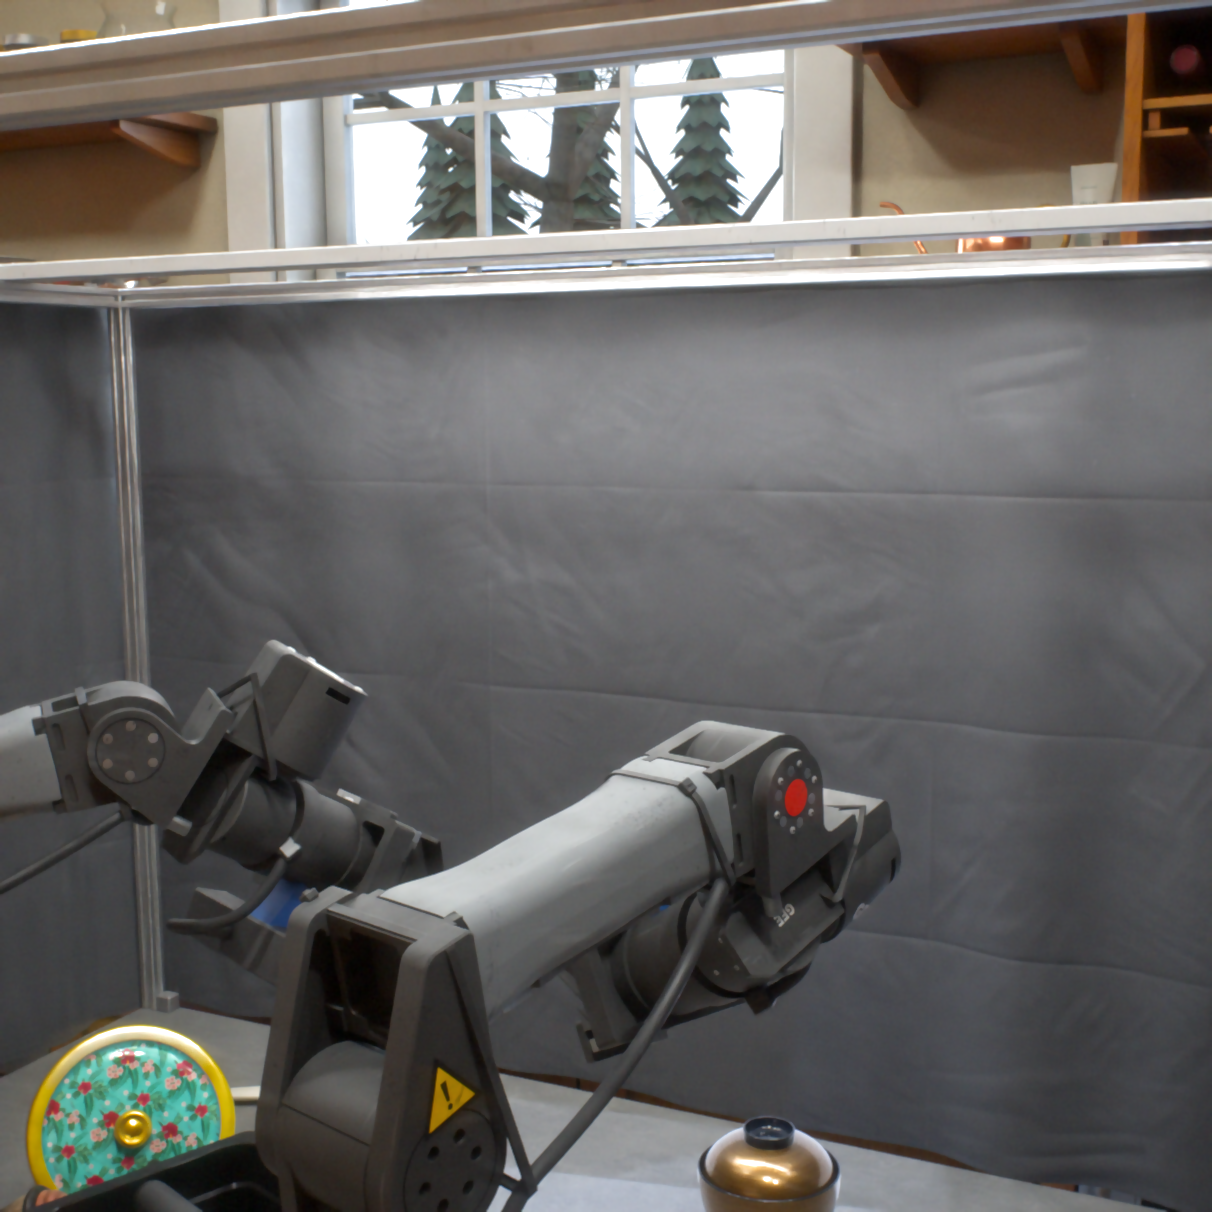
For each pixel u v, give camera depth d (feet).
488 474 5.142
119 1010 5.895
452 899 2.137
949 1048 4.719
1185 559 4.237
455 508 5.227
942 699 4.602
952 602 4.549
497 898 2.153
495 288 4.920
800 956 2.643
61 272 5.003
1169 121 5.977
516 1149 2.089
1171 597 4.270
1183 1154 4.417
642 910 2.368
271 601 5.627
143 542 5.742
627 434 4.927
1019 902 4.520
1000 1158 4.635
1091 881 4.464
